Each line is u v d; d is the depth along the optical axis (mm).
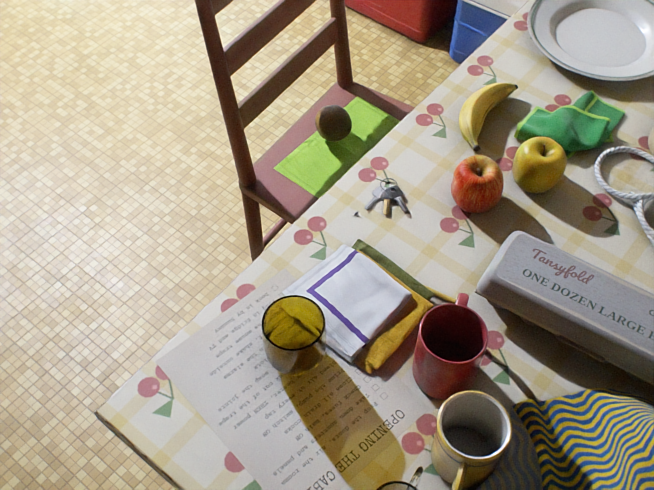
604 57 1332
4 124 2282
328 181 1568
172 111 2315
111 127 2276
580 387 980
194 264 1994
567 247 1106
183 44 2490
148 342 1863
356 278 1057
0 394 1784
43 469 1682
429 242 1110
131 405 965
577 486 903
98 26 2541
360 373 990
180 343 1015
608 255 1098
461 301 951
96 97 2349
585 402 964
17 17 2567
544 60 1335
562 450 928
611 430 925
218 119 2296
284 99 2345
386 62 2442
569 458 923
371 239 1113
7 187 2143
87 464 1689
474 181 1093
